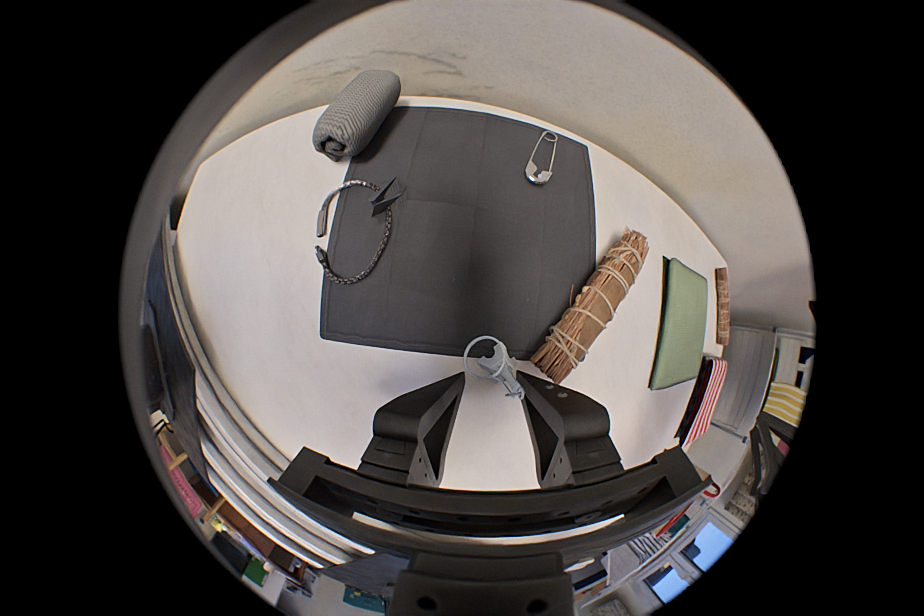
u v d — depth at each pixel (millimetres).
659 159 128
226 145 91
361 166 126
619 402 170
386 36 50
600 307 125
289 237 124
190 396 70
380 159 127
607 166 149
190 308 103
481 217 139
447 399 99
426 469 68
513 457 159
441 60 88
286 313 129
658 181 164
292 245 125
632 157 151
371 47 59
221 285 114
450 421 104
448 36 59
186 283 97
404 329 140
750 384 365
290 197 120
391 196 125
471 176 136
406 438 64
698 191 127
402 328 140
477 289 143
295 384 133
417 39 60
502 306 146
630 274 126
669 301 155
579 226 149
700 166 90
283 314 128
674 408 191
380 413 69
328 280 131
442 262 139
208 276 108
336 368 137
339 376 138
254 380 127
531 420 100
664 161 126
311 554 122
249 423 123
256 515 108
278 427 132
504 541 175
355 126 85
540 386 96
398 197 128
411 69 97
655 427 187
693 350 175
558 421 64
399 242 135
